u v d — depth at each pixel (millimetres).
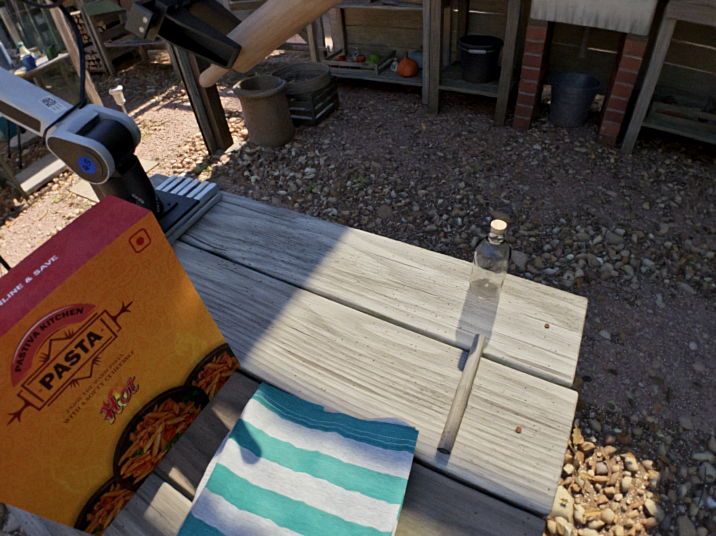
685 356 1152
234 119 2691
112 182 485
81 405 254
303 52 3728
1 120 2906
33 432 223
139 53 4520
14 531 919
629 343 1213
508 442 337
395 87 2851
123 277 260
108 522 301
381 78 2626
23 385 211
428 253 515
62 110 443
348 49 2958
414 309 452
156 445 335
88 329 246
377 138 2307
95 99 2440
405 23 2689
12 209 2135
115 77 3983
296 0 330
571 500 916
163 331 308
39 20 4786
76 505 266
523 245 1601
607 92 2102
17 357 204
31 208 2171
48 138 422
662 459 935
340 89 2909
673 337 1207
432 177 1985
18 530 923
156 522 306
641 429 1015
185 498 323
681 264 1428
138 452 316
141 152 2493
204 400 380
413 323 439
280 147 2349
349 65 2702
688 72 2006
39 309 211
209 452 351
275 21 344
